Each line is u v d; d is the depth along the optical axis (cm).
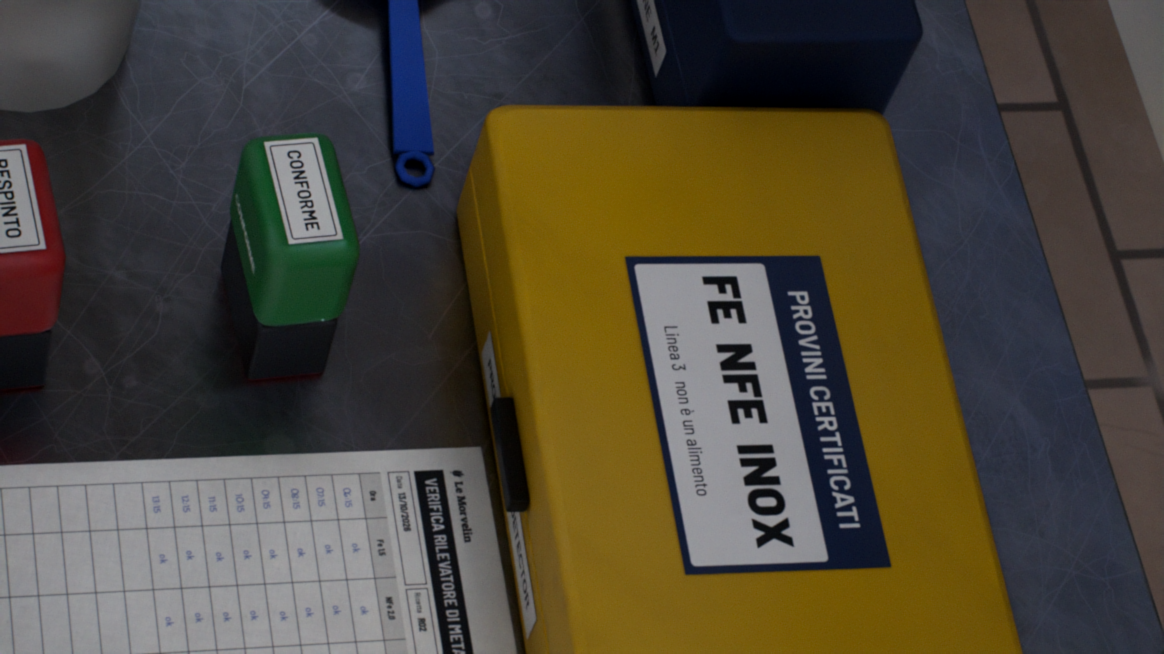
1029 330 109.5
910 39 104.6
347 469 99.5
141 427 98.6
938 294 109.4
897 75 106.3
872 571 95.1
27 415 97.8
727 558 94.0
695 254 100.2
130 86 105.9
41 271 92.3
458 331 103.6
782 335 99.2
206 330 101.2
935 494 97.2
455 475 100.3
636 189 101.1
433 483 100.0
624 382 96.7
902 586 95.0
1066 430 107.4
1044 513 105.2
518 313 97.6
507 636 97.5
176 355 100.4
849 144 104.4
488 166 101.1
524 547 96.8
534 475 95.6
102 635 94.1
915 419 98.7
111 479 97.2
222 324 101.5
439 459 100.5
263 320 97.2
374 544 98.2
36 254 92.2
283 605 96.2
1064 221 231.4
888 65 105.6
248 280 97.5
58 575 94.9
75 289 100.8
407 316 103.4
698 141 102.9
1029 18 242.1
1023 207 112.6
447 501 99.7
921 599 94.9
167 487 97.5
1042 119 236.6
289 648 95.4
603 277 98.8
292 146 96.5
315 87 107.8
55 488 96.5
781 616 93.4
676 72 108.2
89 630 94.1
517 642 97.5
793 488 96.0
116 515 96.5
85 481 96.9
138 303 101.1
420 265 104.7
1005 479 105.6
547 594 94.2
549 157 101.0
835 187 103.2
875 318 100.5
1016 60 239.3
